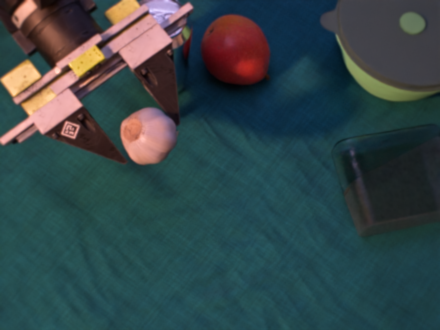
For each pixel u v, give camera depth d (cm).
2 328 85.1
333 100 98.2
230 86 98.0
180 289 88.1
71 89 75.4
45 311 86.1
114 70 76.2
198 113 96.3
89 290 87.3
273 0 103.2
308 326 87.4
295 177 94.0
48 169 92.4
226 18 93.9
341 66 100.1
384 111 98.1
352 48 90.9
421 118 98.1
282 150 95.2
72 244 89.2
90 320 86.1
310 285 89.2
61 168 92.6
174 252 89.6
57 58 74.2
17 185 91.4
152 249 89.6
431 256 91.3
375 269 90.3
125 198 91.7
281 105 97.5
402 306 88.9
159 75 75.5
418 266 90.8
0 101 95.3
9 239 88.9
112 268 88.5
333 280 89.6
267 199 92.7
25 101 75.0
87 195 91.5
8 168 92.1
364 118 97.5
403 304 89.0
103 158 93.4
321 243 91.1
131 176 92.7
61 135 74.7
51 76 74.3
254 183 93.4
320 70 99.7
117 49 74.6
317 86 98.8
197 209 91.7
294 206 92.6
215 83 98.0
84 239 89.5
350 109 97.9
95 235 89.8
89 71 73.7
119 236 89.9
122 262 88.8
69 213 90.6
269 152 95.0
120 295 87.4
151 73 75.4
